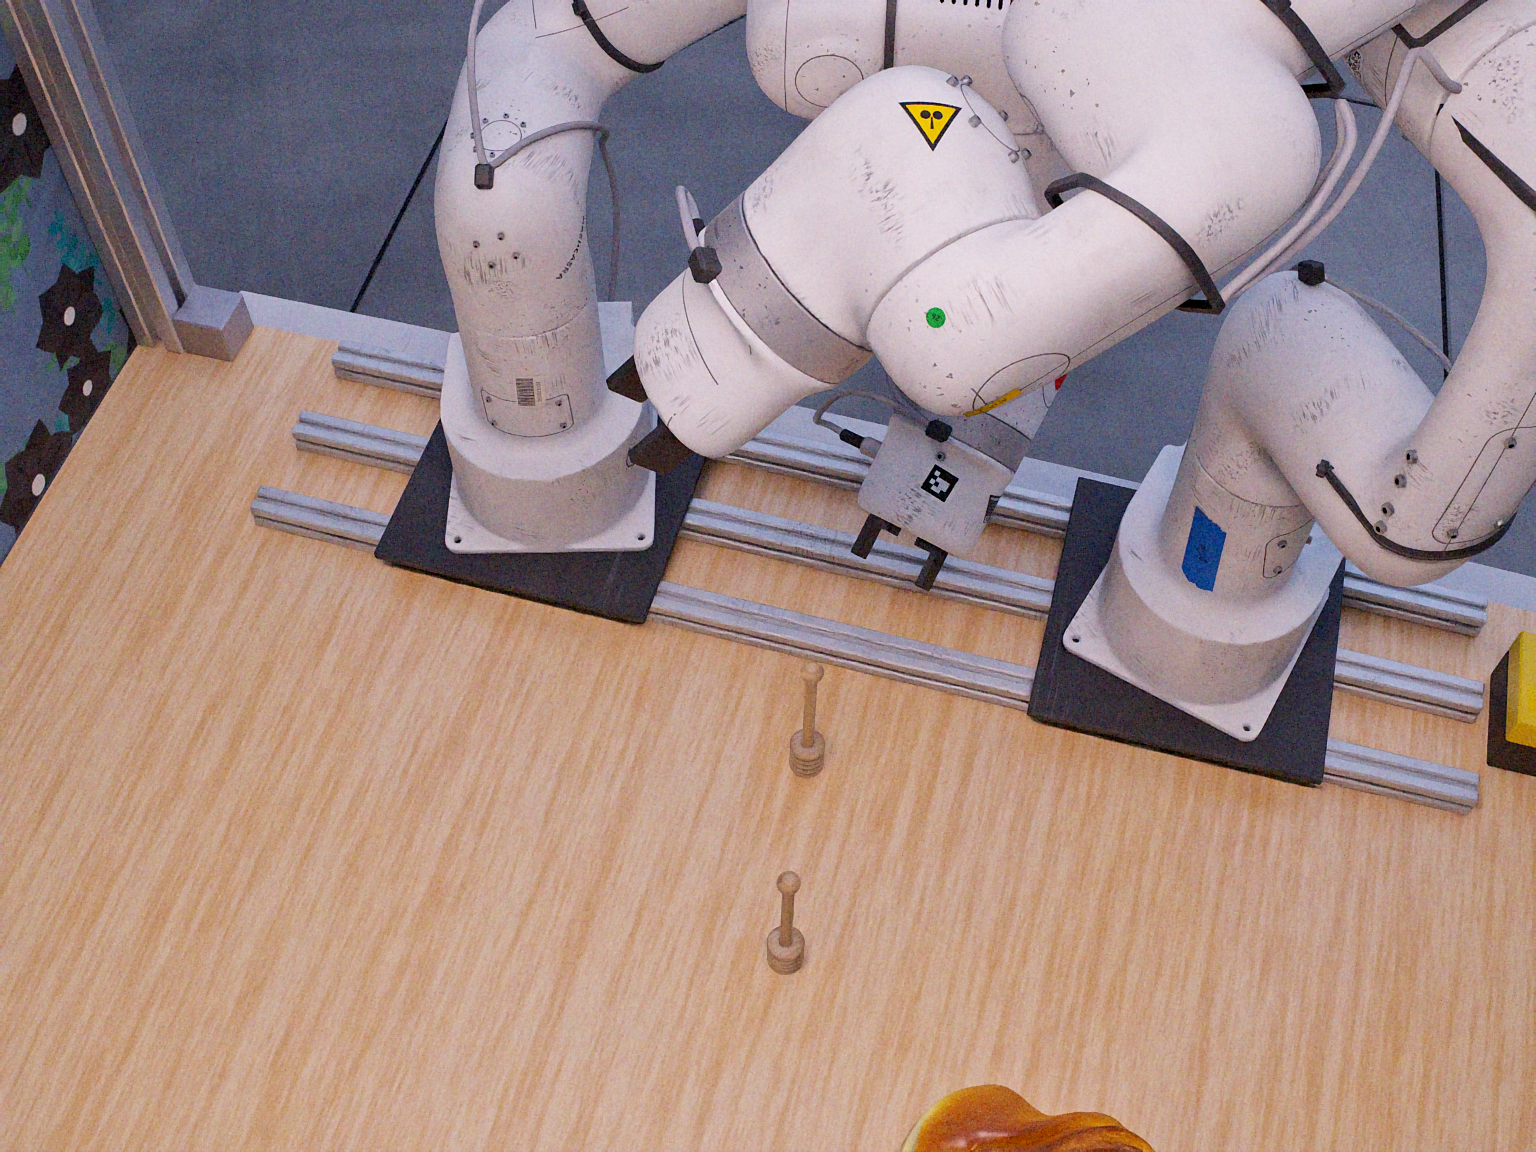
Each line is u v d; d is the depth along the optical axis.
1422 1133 0.851
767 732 0.984
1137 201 0.520
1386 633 1.024
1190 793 0.963
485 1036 0.881
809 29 0.711
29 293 1.004
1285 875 0.934
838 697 0.997
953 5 0.706
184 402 1.119
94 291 1.077
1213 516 0.856
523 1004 0.891
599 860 0.938
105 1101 0.855
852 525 1.065
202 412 1.114
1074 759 0.975
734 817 0.954
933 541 0.917
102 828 0.944
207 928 0.911
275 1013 0.885
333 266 2.297
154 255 1.071
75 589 1.035
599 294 2.267
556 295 0.868
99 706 0.988
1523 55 0.565
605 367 0.999
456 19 2.601
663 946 0.910
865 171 0.550
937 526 0.913
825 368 0.594
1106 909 0.923
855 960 0.907
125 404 1.119
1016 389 0.560
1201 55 0.523
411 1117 0.855
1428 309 2.273
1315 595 0.918
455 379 0.998
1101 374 2.196
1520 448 0.642
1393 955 0.907
